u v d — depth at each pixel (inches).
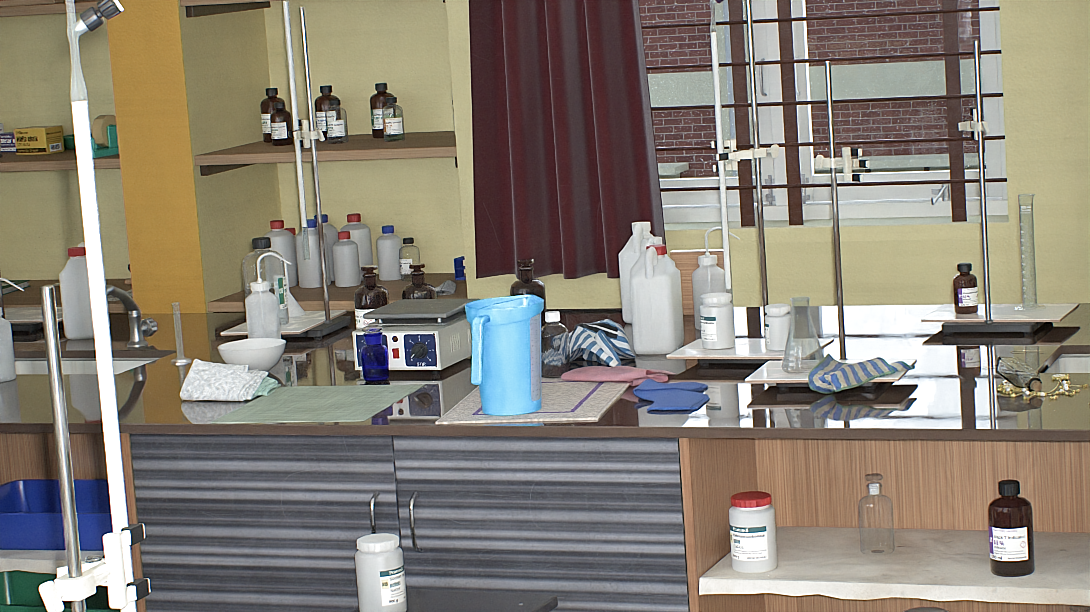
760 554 189.25
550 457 191.74
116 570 88.89
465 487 194.66
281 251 318.97
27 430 207.20
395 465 196.47
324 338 239.53
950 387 194.92
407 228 324.11
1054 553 189.21
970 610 199.04
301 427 198.27
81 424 205.30
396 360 216.85
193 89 309.14
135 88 309.83
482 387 195.88
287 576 201.44
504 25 285.29
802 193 289.41
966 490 197.56
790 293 284.90
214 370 212.10
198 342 242.42
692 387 200.53
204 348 238.60
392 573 182.40
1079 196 271.81
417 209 323.19
